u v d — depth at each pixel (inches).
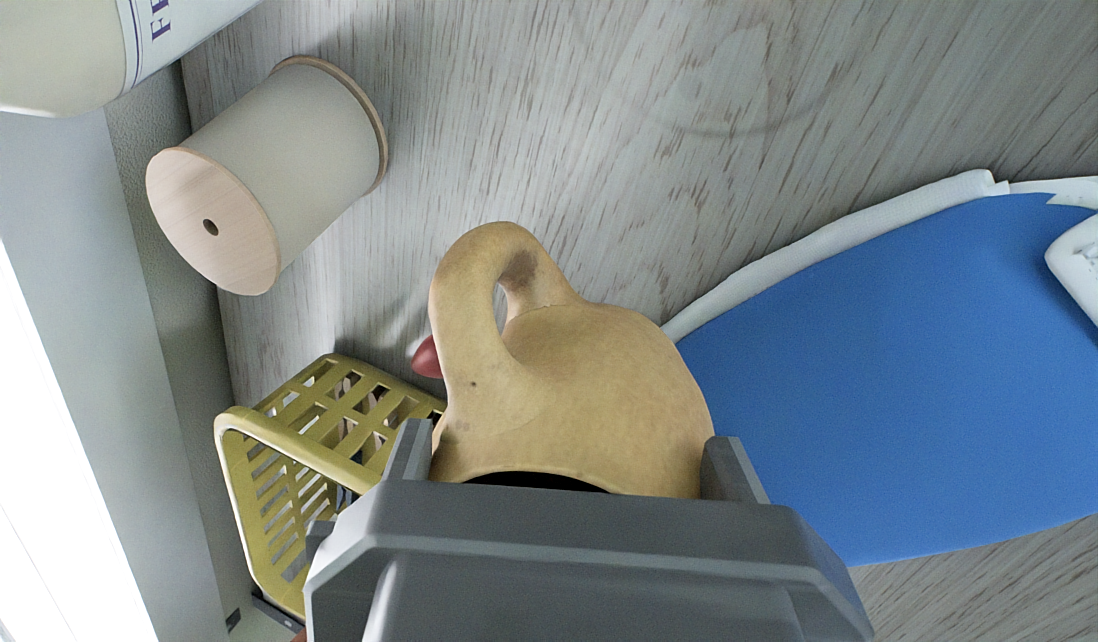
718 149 13.31
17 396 19.92
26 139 16.34
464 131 15.56
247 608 37.89
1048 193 11.03
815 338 12.98
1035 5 10.25
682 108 13.18
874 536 14.58
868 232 12.47
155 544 27.82
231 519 32.16
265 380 24.98
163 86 18.92
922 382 12.22
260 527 24.11
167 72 18.81
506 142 15.24
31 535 25.13
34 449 21.29
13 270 17.56
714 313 14.80
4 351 18.93
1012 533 13.55
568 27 13.29
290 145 15.19
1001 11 10.42
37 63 9.69
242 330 23.84
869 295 12.26
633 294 15.97
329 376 21.04
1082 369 11.32
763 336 13.64
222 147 14.72
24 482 22.01
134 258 20.48
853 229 12.58
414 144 16.35
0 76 9.52
